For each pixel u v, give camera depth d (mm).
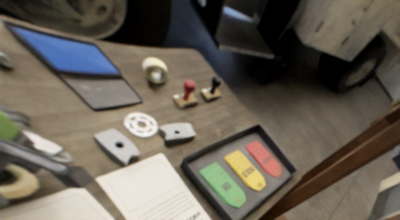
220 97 618
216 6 1196
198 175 493
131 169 400
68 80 385
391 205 2430
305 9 1735
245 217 540
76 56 400
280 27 1596
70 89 384
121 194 374
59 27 985
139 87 470
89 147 368
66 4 903
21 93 345
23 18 928
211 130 564
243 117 657
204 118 562
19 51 367
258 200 577
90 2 921
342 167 496
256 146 635
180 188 455
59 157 333
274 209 716
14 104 335
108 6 993
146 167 421
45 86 365
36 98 352
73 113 372
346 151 871
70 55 395
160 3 1039
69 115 368
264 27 1679
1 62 343
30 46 365
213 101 603
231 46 1402
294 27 1860
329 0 1602
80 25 1014
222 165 544
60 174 230
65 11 915
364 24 2083
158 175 432
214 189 504
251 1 1552
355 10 1823
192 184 480
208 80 620
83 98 383
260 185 594
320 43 1987
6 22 363
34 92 354
